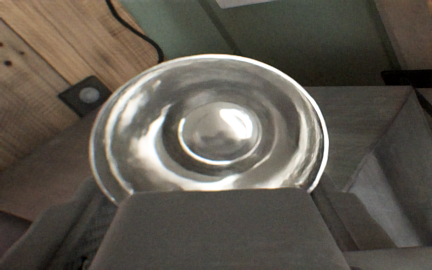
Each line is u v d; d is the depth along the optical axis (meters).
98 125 0.138
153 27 0.556
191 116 0.244
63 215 0.122
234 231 0.062
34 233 0.112
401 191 0.295
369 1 0.389
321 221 0.068
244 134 0.250
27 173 0.381
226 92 0.237
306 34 0.452
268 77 0.161
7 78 0.416
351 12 0.406
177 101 0.216
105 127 0.144
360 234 0.122
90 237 0.122
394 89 0.310
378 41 0.419
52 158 0.392
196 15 0.503
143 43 0.533
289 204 0.072
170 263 0.053
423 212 0.327
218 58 0.148
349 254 0.092
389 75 0.419
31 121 0.433
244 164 0.244
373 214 0.262
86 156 0.373
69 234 0.113
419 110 0.319
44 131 0.443
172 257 0.054
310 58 0.478
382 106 0.295
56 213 0.123
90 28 0.480
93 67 0.483
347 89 0.332
